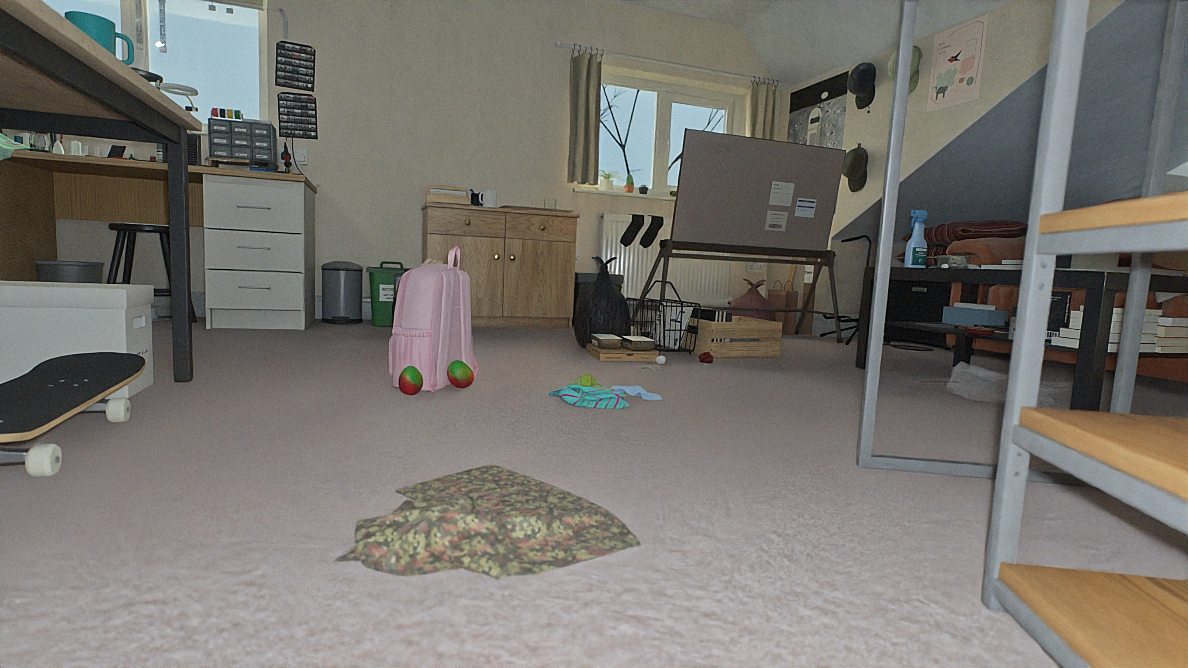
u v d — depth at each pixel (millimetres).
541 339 3215
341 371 2076
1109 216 583
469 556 788
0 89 1391
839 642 673
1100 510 1118
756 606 738
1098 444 586
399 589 736
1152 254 1183
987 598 757
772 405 1874
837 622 713
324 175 3608
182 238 1742
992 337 2172
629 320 2934
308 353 2407
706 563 840
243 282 2983
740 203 3487
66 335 1517
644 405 1785
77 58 1124
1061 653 613
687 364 2606
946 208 3877
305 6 3471
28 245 2909
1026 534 992
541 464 1219
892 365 2890
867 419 1282
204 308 3472
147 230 2836
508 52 3873
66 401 1164
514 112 3931
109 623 642
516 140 3957
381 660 606
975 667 641
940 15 3231
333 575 760
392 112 3690
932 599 774
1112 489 557
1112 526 1044
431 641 640
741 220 3519
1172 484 498
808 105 4273
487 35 3819
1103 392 2419
